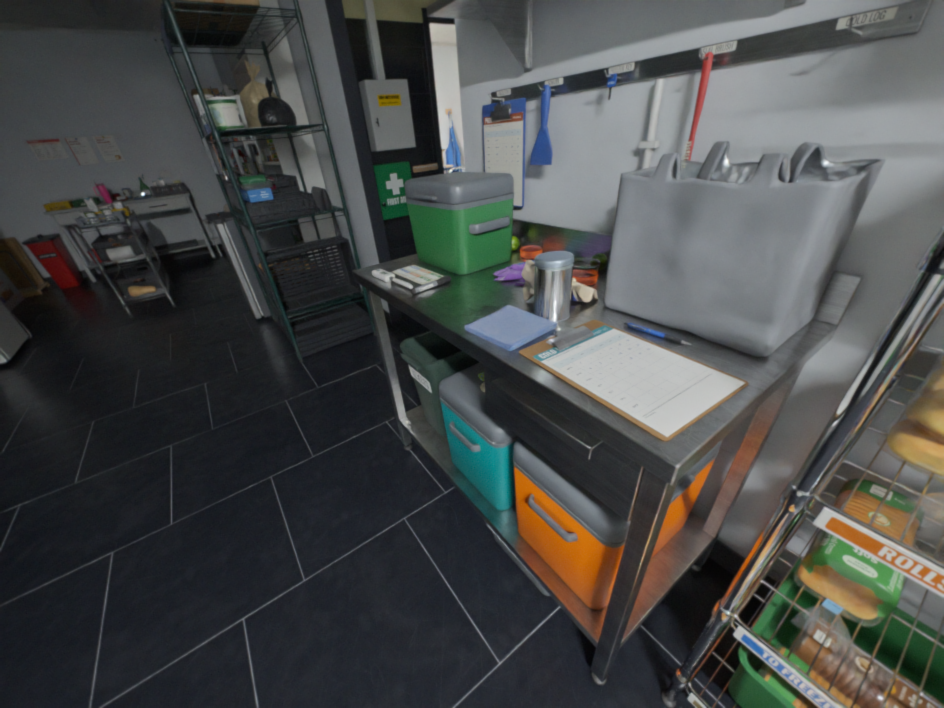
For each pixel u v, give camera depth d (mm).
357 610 1199
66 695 1069
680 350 707
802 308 669
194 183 5442
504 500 1206
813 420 862
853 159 663
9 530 1583
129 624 1220
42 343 3295
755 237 595
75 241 4983
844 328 758
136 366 2773
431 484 1609
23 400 2488
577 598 993
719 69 768
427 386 1420
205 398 2329
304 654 1107
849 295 706
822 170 657
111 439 2055
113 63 4557
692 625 1089
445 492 1569
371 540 1406
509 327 825
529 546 1127
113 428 2140
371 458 1770
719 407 563
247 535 1468
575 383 639
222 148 1922
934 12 546
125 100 4734
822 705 582
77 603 1293
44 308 4144
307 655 1104
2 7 3623
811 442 882
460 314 930
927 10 546
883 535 442
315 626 1169
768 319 629
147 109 4875
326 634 1148
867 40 599
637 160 970
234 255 2980
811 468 476
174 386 2483
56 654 1162
